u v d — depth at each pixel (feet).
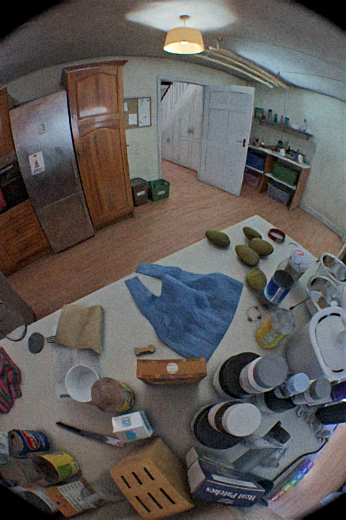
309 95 5.119
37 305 4.776
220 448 0.624
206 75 6.365
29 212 4.870
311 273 2.048
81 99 3.580
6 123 2.392
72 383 1.070
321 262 1.791
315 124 6.095
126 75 4.759
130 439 0.689
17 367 1.080
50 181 4.644
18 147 3.145
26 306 3.986
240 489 0.245
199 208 8.891
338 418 0.722
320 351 0.937
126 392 0.934
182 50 2.528
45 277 5.634
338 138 5.383
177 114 11.313
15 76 1.697
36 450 0.451
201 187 10.807
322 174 7.503
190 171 13.060
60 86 3.566
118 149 5.685
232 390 0.906
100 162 5.608
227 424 0.499
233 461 0.712
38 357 1.230
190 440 0.885
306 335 1.087
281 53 2.337
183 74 5.871
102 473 0.573
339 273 1.825
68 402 1.000
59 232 5.979
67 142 4.200
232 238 2.497
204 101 7.624
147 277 1.995
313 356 0.940
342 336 0.881
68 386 0.997
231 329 1.574
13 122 2.474
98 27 1.257
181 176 12.173
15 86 2.150
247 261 2.063
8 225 4.469
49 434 0.717
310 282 1.573
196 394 1.168
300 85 4.836
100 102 4.039
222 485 0.278
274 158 9.418
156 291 1.869
